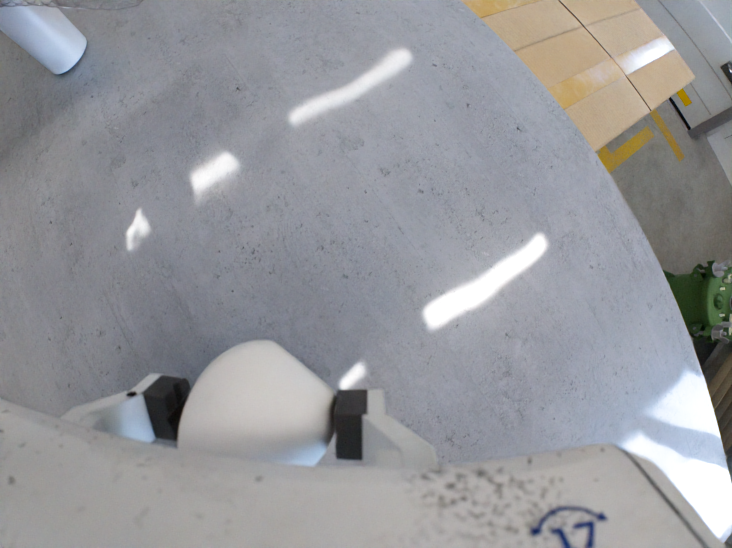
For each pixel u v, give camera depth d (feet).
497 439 0.928
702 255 3.822
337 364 0.930
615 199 1.013
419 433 0.922
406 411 0.926
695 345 3.693
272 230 0.953
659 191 3.858
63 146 0.946
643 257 1.001
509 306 0.963
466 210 0.982
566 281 0.978
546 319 0.965
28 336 0.880
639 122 3.948
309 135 0.982
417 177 0.984
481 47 1.041
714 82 3.066
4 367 0.860
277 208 0.959
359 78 1.006
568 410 0.944
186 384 0.355
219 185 0.958
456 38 1.039
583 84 1.717
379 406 0.317
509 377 0.946
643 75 1.771
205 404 0.285
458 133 1.003
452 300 0.958
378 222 0.967
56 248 0.915
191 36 1.002
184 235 0.941
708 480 0.940
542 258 0.981
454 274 0.964
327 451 0.907
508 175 0.998
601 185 1.015
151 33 1.000
